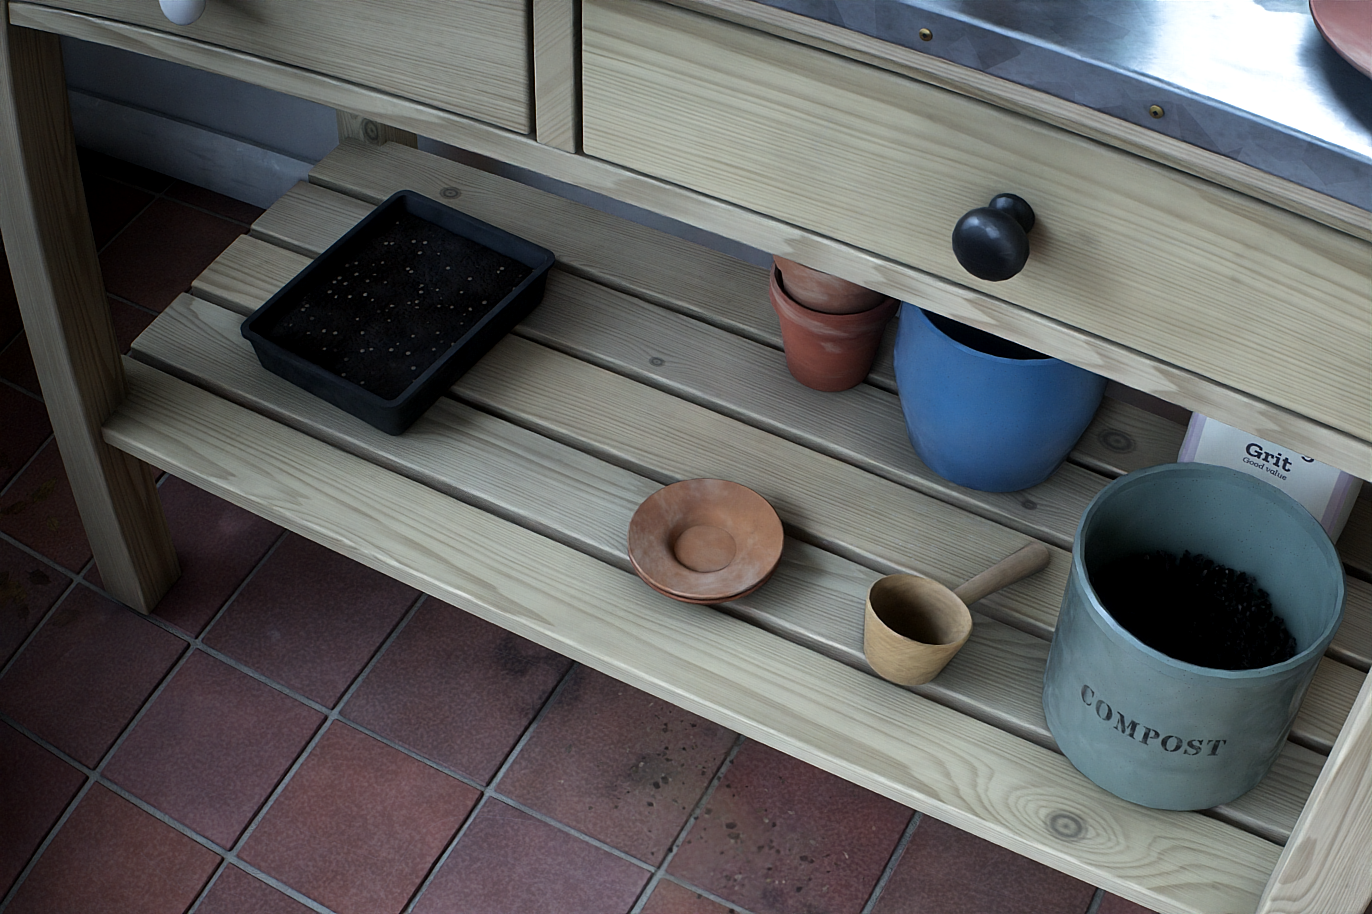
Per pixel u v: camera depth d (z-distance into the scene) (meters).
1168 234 0.748
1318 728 1.220
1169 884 1.128
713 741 1.419
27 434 1.521
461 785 1.362
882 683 1.195
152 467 1.516
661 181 0.841
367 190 1.446
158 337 1.311
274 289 1.358
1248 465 1.244
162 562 1.406
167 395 1.273
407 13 0.815
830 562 1.254
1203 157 0.687
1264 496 1.146
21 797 1.287
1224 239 0.738
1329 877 1.017
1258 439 1.222
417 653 1.432
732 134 0.799
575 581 1.214
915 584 1.201
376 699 1.399
